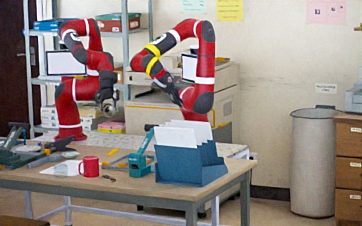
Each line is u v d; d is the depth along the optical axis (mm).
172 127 4454
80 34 5517
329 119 6350
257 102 6910
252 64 6874
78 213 6752
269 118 6890
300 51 6692
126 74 6570
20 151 5200
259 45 6823
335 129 6394
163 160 4559
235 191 6938
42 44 7649
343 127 6007
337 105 6640
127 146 5599
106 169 4877
